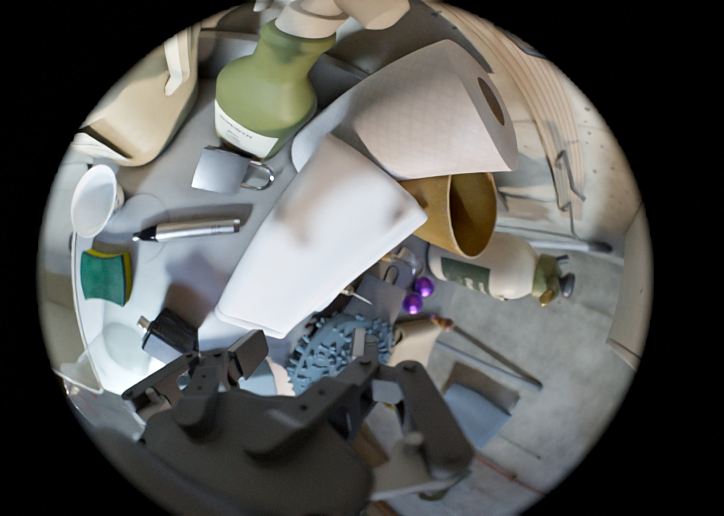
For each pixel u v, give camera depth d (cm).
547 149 14.5
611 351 22.0
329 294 26.2
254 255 17.9
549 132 11.3
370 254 22.8
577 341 37.0
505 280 28.7
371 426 109.8
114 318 16.8
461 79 6.0
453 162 12.2
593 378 25.6
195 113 15.8
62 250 19.0
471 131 8.4
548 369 44.3
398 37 8.8
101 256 13.4
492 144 8.4
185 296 22.8
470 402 59.9
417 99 8.8
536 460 28.3
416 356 49.2
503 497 26.2
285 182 25.6
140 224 17.1
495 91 9.1
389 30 7.9
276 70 7.2
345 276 24.6
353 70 15.0
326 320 33.6
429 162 13.4
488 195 25.8
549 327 48.5
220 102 10.6
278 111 11.1
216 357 9.3
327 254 20.0
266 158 21.7
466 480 48.4
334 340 30.5
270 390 27.2
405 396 6.3
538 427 37.2
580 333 36.7
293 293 22.2
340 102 14.1
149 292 19.8
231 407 5.8
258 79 8.1
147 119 8.0
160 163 16.1
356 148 15.8
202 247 22.6
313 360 29.9
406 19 5.6
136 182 15.0
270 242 17.4
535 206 35.2
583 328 36.0
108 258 13.7
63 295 21.0
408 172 16.3
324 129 16.8
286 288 21.8
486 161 10.3
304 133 20.5
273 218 16.3
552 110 7.7
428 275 45.3
